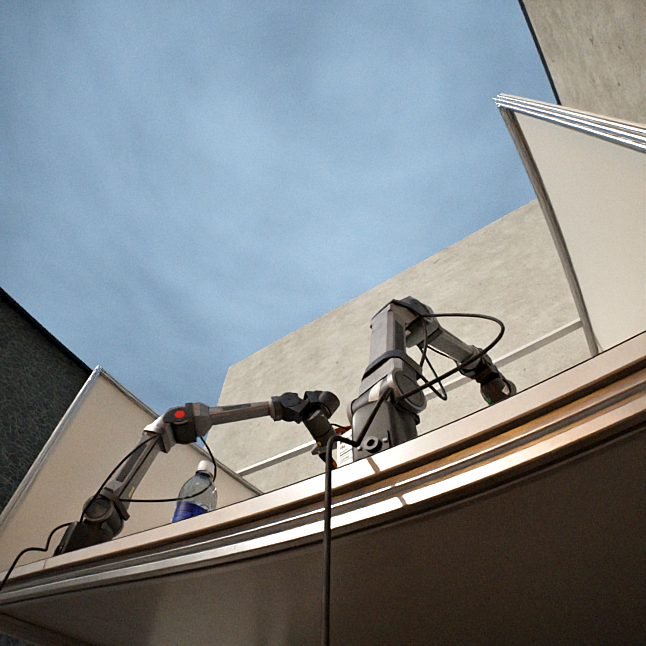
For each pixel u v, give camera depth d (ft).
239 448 8.742
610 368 0.877
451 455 1.036
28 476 3.376
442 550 1.410
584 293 3.719
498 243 8.517
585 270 3.318
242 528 1.296
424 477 1.041
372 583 1.623
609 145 1.803
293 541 1.142
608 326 3.429
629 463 1.084
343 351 9.128
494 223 9.185
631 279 2.401
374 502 1.103
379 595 1.722
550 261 7.089
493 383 2.757
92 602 2.131
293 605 1.849
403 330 2.082
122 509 2.405
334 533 1.101
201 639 2.475
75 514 3.646
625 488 1.170
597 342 4.122
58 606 2.285
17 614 2.567
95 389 4.637
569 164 2.433
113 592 1.952
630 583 1.723
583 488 1.161
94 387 4.637
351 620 1.991
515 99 2.626
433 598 1.754
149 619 2.245
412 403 1.488
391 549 1.402
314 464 7.028
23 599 1.944
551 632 2.245
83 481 3.912
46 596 1.823
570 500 1.204
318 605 1.834
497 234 8.785
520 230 8.356
